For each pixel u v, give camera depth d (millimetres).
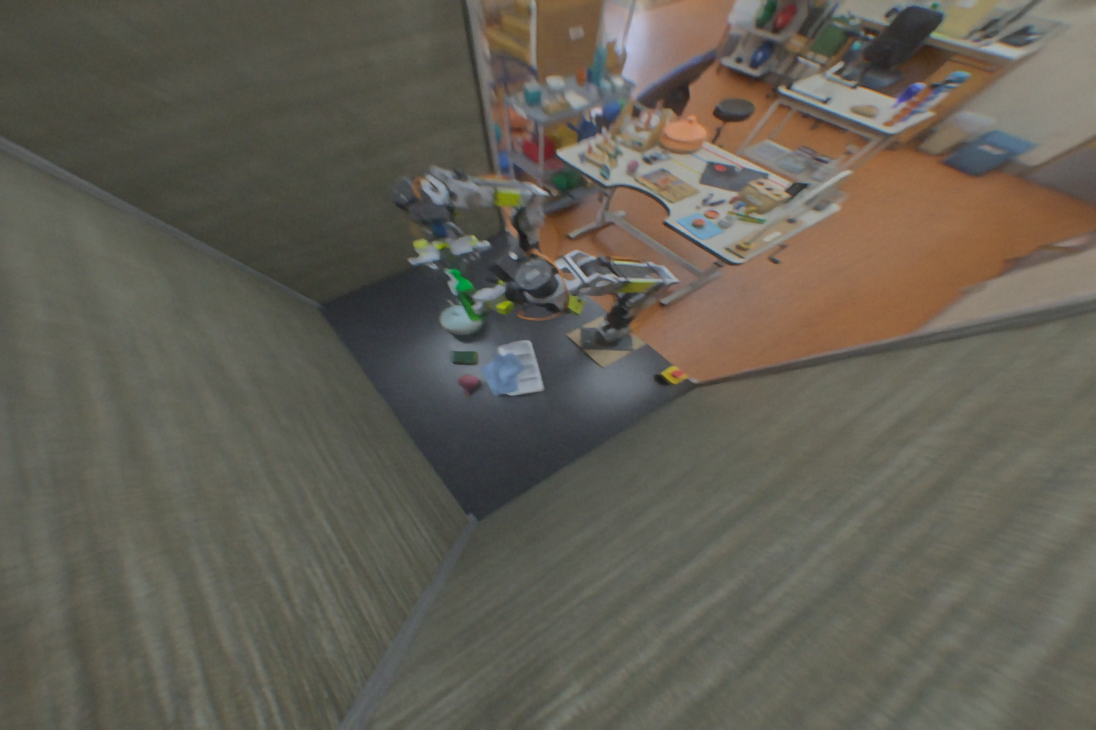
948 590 134
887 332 1886
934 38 2138
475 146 814
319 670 270
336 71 541
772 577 185
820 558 180
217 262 703
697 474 366
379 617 356
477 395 906
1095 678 94
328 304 1058
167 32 418
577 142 1946
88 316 345
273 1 440
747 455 345
